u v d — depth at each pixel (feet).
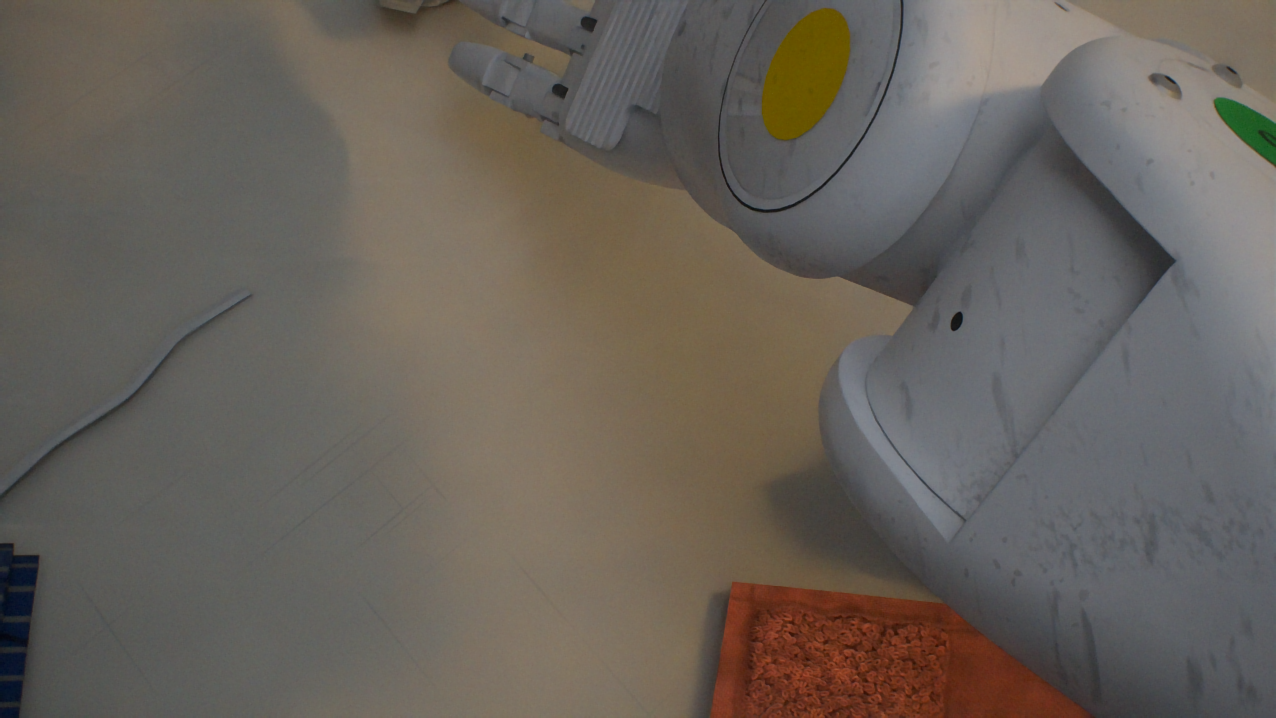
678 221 2.478
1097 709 1.468
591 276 2.432
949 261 1.609
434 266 2.445
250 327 2.398
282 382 2.351
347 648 2.151
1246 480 1.372
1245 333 1.389
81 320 2.409
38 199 2.519
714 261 2.441
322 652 2.148
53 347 2.387
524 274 2.435
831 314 2.392
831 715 2.078
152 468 2.287
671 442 2.292
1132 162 1.447
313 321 2.401
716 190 1.905
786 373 2.344
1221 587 1.376
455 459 2.285
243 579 2.201
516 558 2.210
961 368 1.540
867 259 1.659
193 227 2.488
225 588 2.195
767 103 1.724
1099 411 1.440
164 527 2.241
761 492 2.252
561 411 2.320
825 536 2.217
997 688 2.090
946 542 1.507
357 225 2.485
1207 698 1.377
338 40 2.667
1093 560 1.434
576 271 2.437
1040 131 1.650
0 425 2.325
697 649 2.141
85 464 2.292
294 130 2.577
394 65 2.639
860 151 1.620
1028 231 1.521
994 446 1.525
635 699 2.109
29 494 2.270
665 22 2.097
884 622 2.137
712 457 2.280
